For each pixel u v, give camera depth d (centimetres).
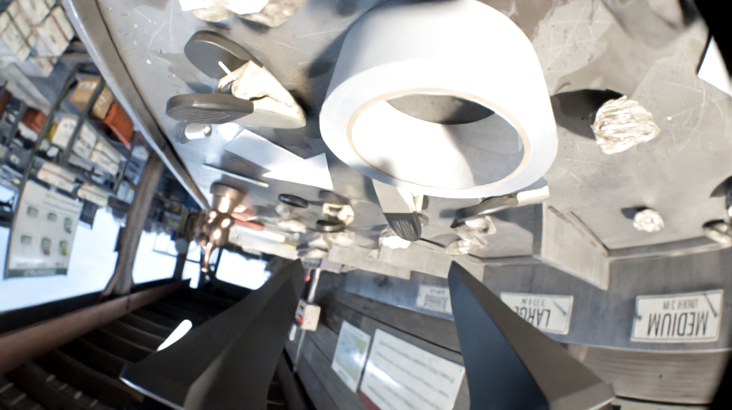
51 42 63.8
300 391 178.4
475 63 6.0
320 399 143.7
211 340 6.7
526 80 6.1
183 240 536.7
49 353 99.7
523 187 11.9
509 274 53.8
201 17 6.7
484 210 16.0
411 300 89.5
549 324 38.6
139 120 20.7
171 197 714.9
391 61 7.0
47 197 127.9
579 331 31.4
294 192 40.2
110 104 151.1
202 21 10.8
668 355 11.8
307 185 35.5
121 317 251.3
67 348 133.6
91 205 631.0
